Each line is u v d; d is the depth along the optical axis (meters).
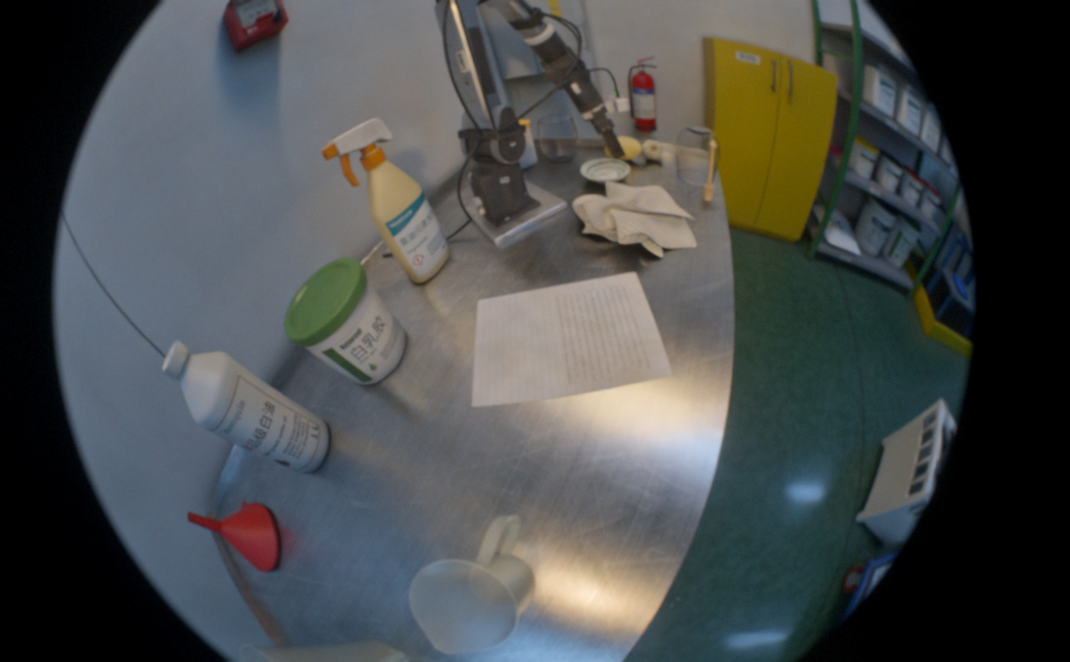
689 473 0.193
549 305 0.355
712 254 0.340
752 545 0.483
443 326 0.376
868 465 0.360
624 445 0.229
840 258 0.935
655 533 0.168
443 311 0.394
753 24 0.668
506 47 0.643
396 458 0.268
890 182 0.440
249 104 0.236
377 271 0.504
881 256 0.757
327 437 0.293
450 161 0.671
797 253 1.167
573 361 0.299
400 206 0.357
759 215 1.233
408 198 0.364
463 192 0.620
